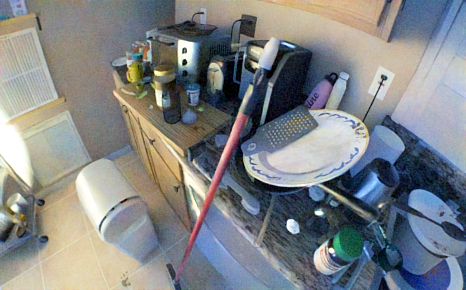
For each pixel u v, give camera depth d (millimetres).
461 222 436
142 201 818
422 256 317
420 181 550
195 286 1021
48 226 1026
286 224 482
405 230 387
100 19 982
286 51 605
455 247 289
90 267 935
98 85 1223
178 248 1191
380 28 319
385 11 294
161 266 1075
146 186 1520
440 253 277
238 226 472
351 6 331
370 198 434
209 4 1069
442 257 308
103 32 1049
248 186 564
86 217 1185
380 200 421
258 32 910
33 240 906
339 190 395
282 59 593
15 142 843
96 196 717
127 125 1501
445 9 310
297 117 636
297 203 536
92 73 1140
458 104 371
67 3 763
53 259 876
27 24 643
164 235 1242
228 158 417
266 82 770
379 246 436
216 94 797
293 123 632
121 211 707
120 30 1136
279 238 450
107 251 1051
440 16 340
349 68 657
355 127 479
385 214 522
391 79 543
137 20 1190
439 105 426
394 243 413
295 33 768
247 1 868
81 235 1072
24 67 717
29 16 554
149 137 900
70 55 947
